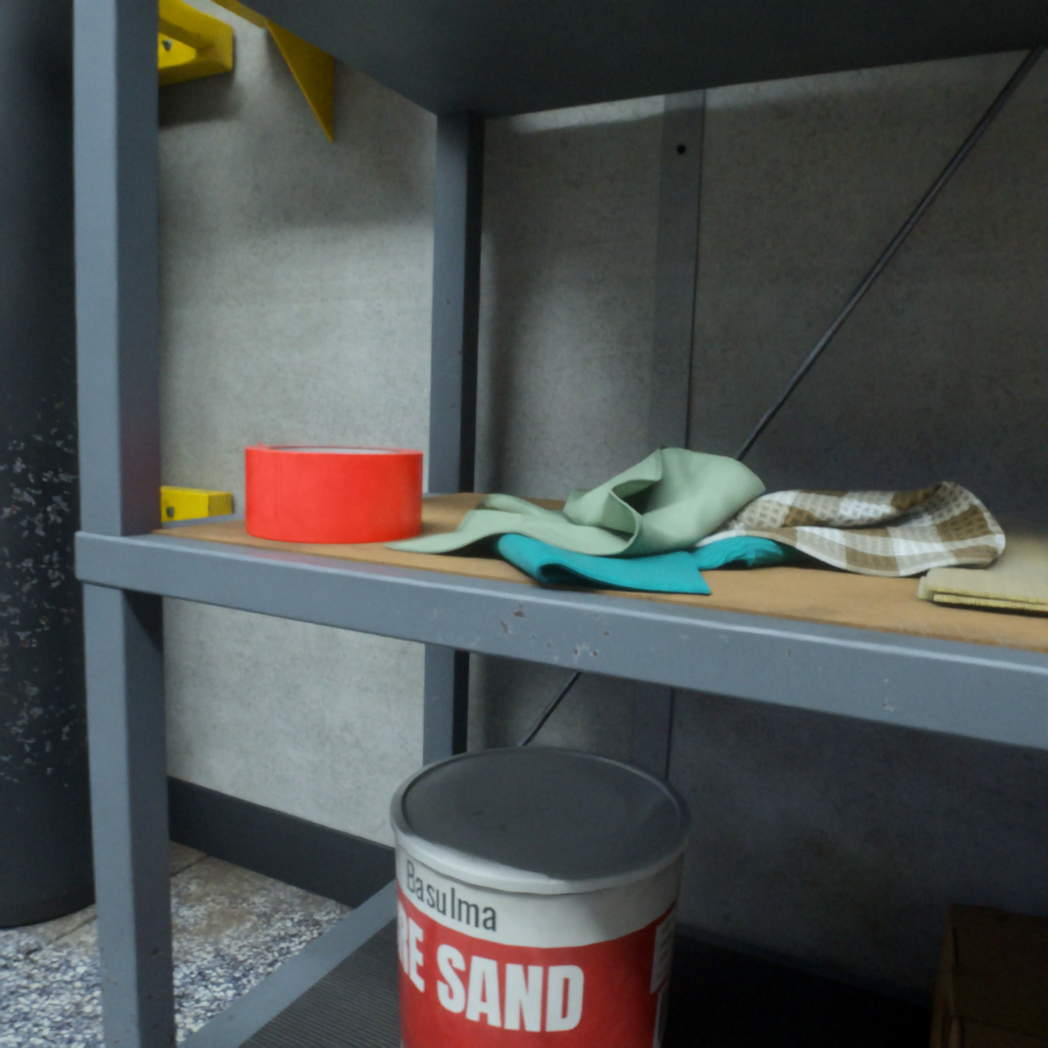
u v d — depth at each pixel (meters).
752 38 0.606
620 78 0.690
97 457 0.493
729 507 0.481
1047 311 0.636
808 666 0.318
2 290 0.845
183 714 1.111
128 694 0.504
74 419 0.906
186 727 1.110
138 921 0.523
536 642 0.370
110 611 0.500
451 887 0.518
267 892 1.026
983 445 0.664
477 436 0.871
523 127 0.816
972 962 0.507
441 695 0.848
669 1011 0.663
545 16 0.585
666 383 0.773
